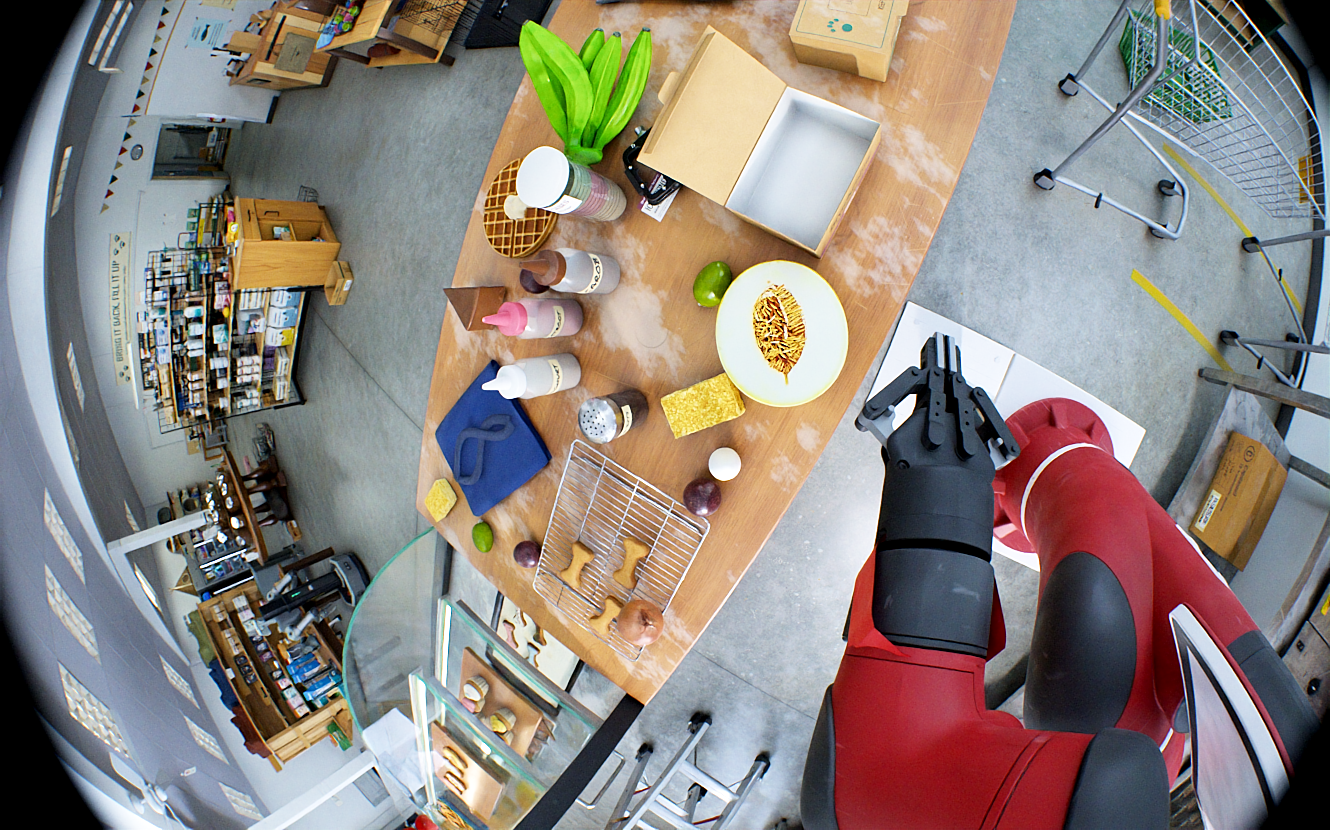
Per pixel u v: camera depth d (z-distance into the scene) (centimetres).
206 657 270.6
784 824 175.8
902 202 44.8
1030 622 117.5
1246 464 49.8
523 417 72.5
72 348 192.6
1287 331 47.1
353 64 233.8
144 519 454.8
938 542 19.9
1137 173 78.2
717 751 188.1
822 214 48.9
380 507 280.4
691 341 58.9
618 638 74.8
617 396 58.9
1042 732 10.1
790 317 46.9
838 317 45.1
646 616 60.5
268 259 205.7
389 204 220.2
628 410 57.6
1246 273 58.4
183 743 159.0
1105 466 27.3
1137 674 12.7
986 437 26.2
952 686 14.9
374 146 223.4
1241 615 7.4
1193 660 6.8
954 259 114.9
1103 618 16.4
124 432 405.6
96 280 255.2
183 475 600.0
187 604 433.7
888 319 48.1
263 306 232.7
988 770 9.6
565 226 64.0
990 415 25.6
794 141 48.3
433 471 89.5
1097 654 15.3
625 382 64.1
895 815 10.8
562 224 64.1
